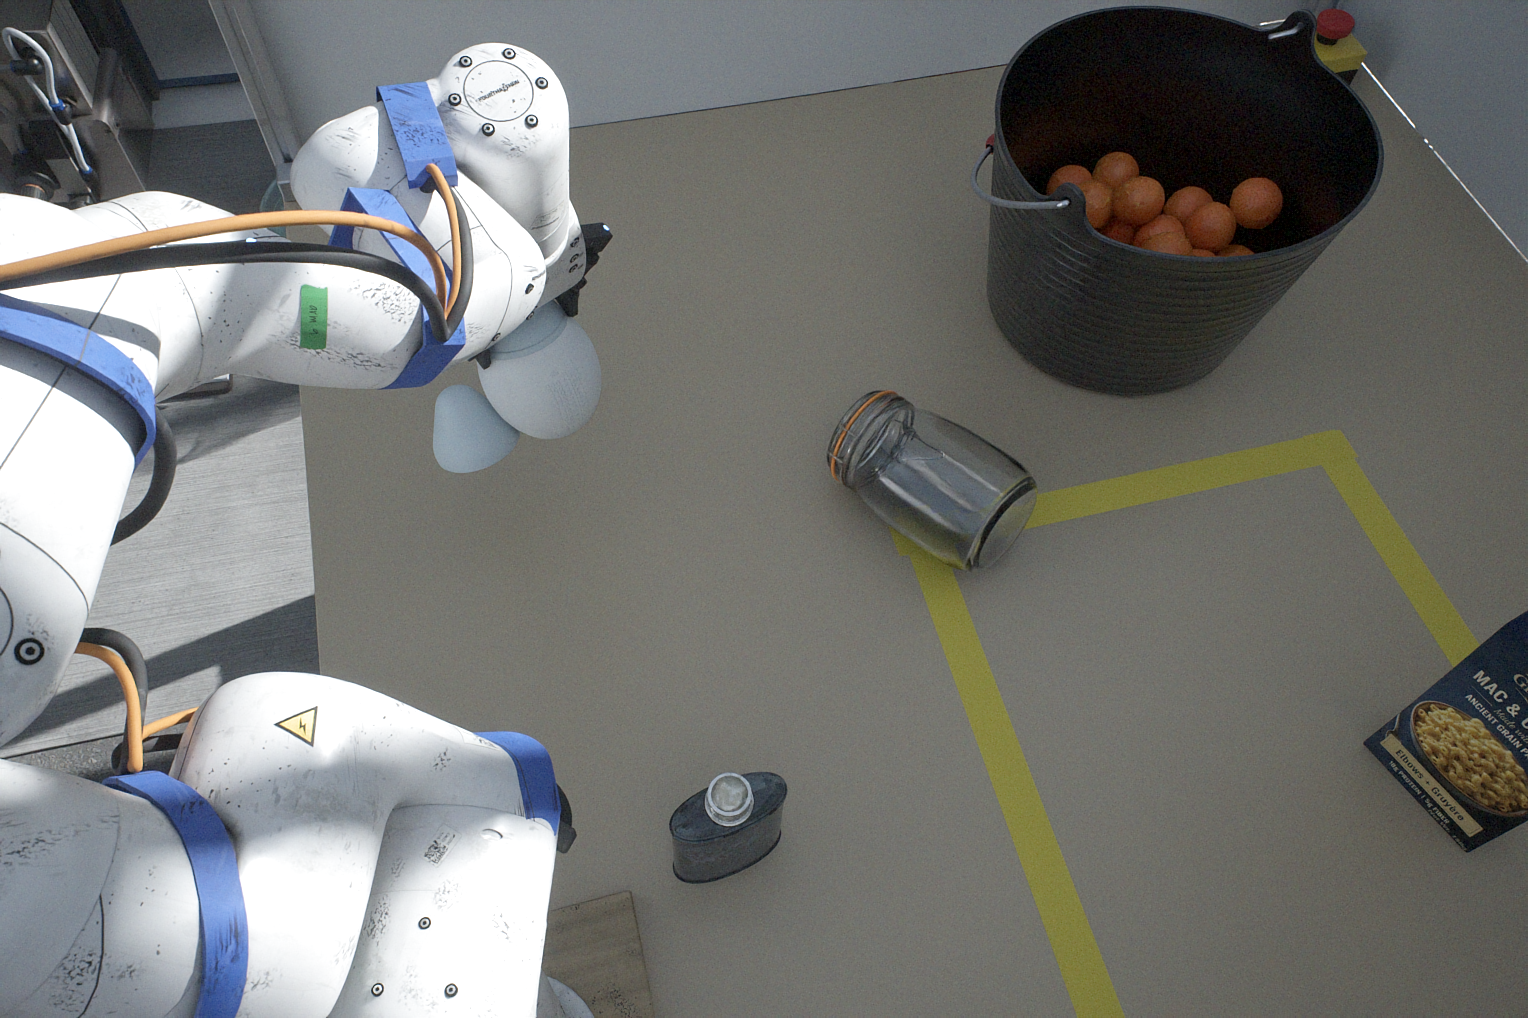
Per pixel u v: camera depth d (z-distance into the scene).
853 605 1.040
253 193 2.384
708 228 1.287
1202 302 1.023
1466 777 0.903
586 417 0.977
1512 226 1.308
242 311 0.532
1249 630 1.042
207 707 0.535
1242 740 0.986
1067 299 1.070
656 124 1.373
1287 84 1.143
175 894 0.459
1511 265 1.294
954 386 1.180
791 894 0.902
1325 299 1.259
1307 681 1.017
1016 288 1.124
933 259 1.274
